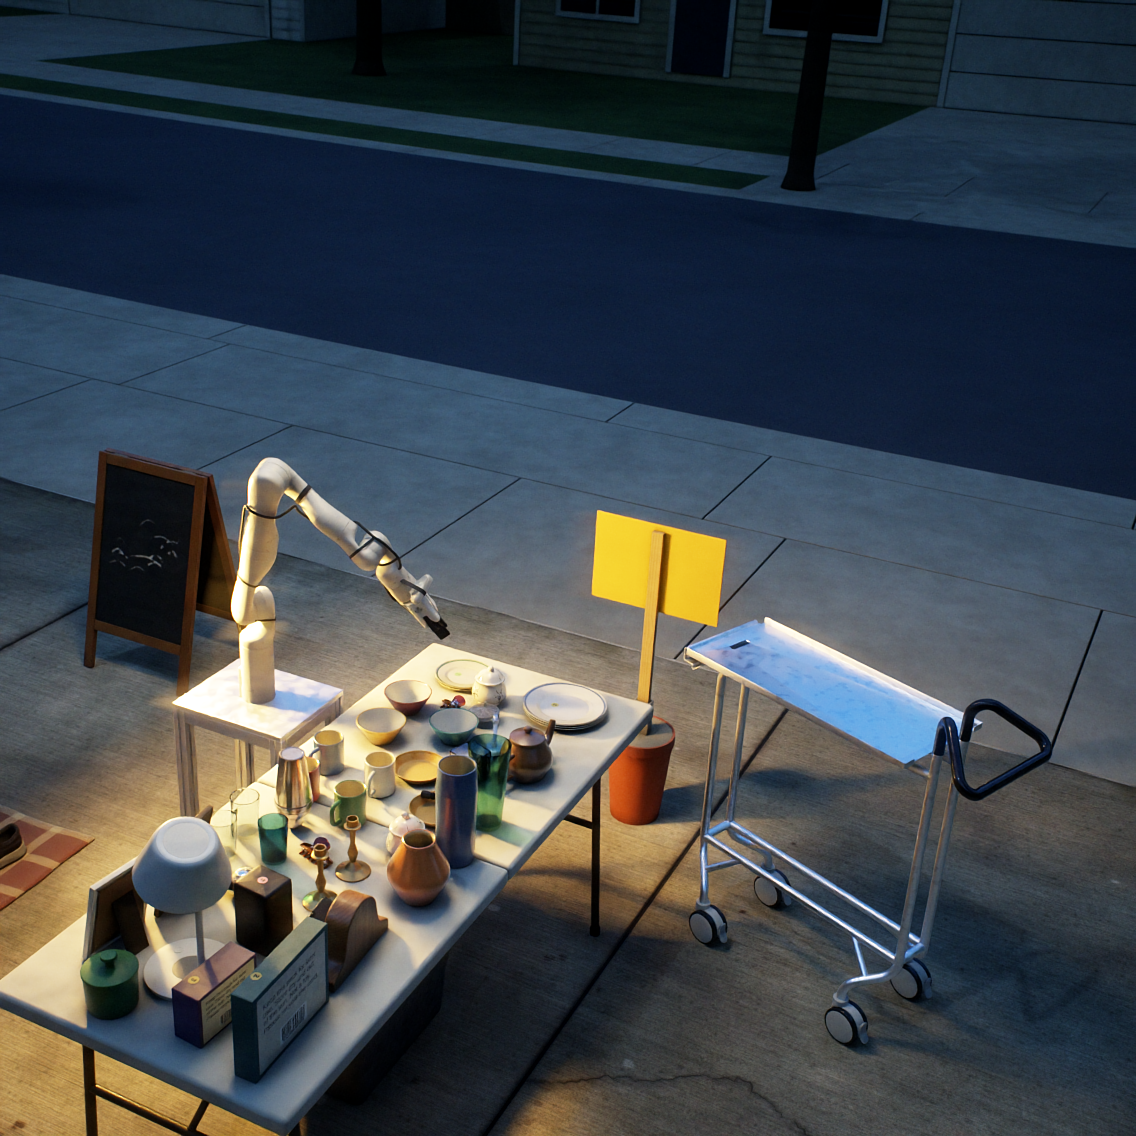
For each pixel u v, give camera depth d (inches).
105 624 222.18
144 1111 125.58
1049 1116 150.93
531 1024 158.88
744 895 181.22
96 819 189.48
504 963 167.63
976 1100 152.30
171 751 204.87
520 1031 157.84
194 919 127.17
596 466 315.38
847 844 192.17
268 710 157.89
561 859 186.11
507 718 160.37
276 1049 112.05
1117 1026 163.60
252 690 158.26
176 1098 147.25
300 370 367.34
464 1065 152.95
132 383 351.39
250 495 144.74
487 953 169.05
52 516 277.14
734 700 225.36
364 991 119.88
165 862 112.35
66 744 205.34
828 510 298.42
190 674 224.84
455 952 168.95
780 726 218.89
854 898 164.14
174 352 375.82
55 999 117.61
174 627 216.75
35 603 244.14
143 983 119.66
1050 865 190.31
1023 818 199.83
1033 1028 162.50
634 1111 148.37
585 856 186.93
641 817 193.10
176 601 215.81
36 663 225.80
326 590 253.75
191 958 121.61
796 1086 152.63
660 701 223.99
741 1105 149.85
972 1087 153.93
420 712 160.67
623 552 182.66
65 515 277.87
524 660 233.91
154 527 215.38
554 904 177.78
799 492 306.86
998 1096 153.00
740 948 172.05
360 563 147.15
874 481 314.75
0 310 402.49
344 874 133.20
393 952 124.38
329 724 157.58
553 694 163.97
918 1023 162.17
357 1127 144.82
